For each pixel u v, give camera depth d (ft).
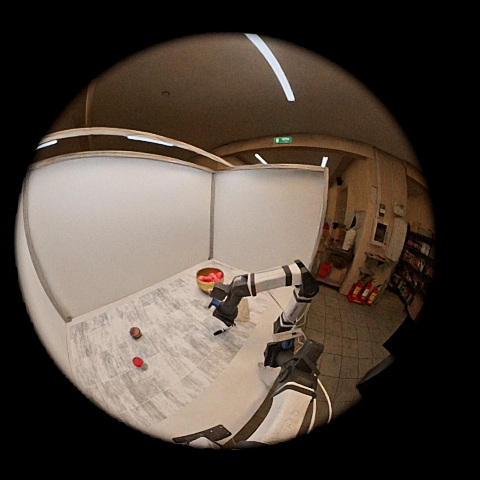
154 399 0.385
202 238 3.914
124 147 5.396
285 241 2.801
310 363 0.425
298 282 1.088
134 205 1.971
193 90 2.106
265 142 5.786
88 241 1.288
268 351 0.826
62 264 0.793
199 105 3.136
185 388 0.688
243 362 1.157
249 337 1.597
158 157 1.982
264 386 0.742
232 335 1.640
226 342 1.504
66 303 0.738
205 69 1.063
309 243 2.443
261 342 1.484
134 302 1.979
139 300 2.077
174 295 2.462
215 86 1.984
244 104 3.051
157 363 0.951
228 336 1.618
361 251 3.951
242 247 3.605
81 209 1.065
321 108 1.842
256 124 4.573
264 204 2.909
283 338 0.782
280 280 1.158
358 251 4.084
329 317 3.618
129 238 2.032
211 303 1.536
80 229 1.115
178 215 2.961
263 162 10.011
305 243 2.503
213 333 1.629
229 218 3.645
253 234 3.295
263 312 2.138
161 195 2.423
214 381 0.855
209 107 3.339
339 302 4.318
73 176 0.732
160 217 2.553
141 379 0.606
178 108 3.132
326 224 12.718
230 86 1.983
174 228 2.954
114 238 1.752
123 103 1.506
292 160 8.197
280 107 2.788
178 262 3.294
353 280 4.372
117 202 1.654
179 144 1.614
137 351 1.016
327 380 1.039
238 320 1.927
